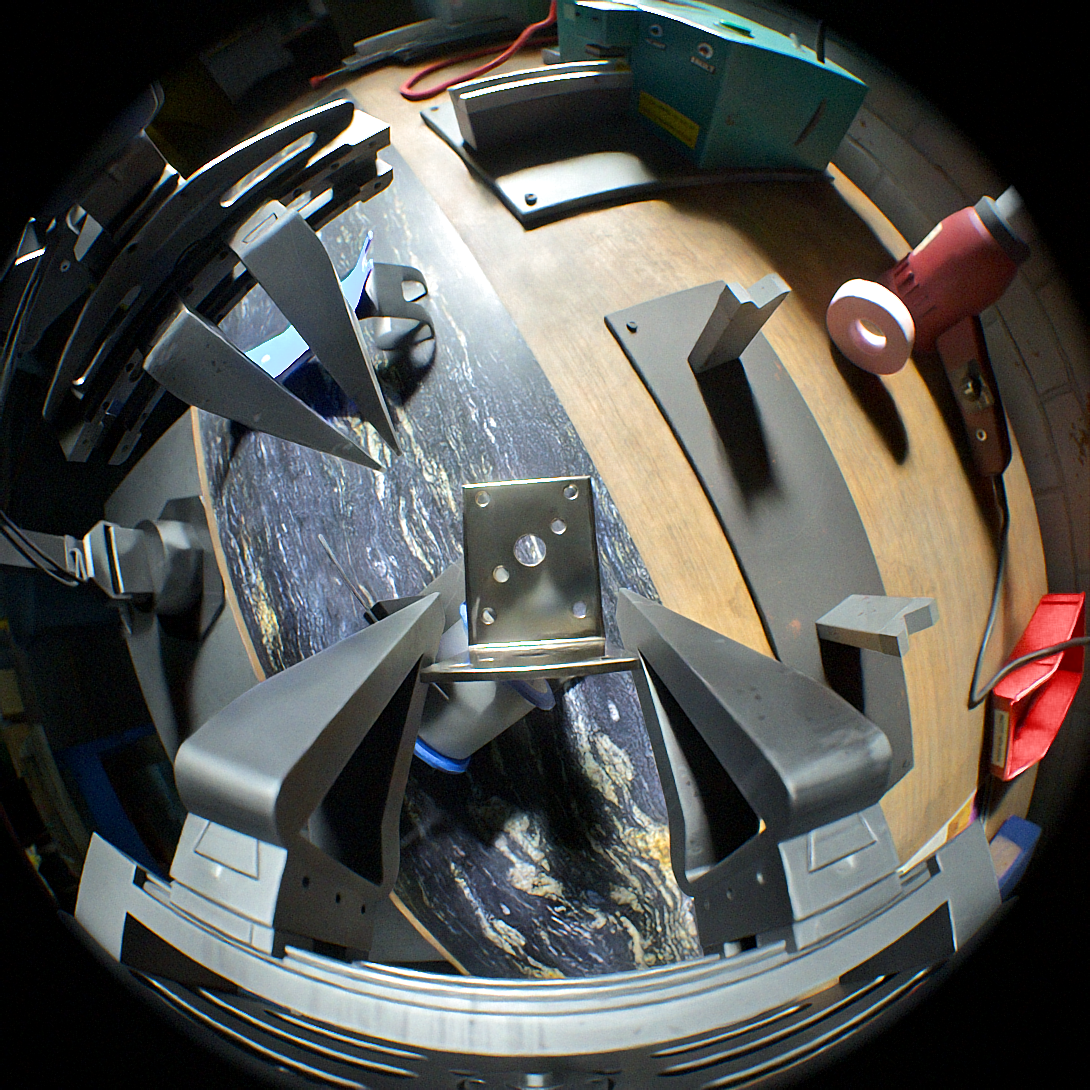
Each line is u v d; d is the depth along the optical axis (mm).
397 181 265
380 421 103
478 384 244
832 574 217
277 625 243
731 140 196
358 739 61
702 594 229
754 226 241
